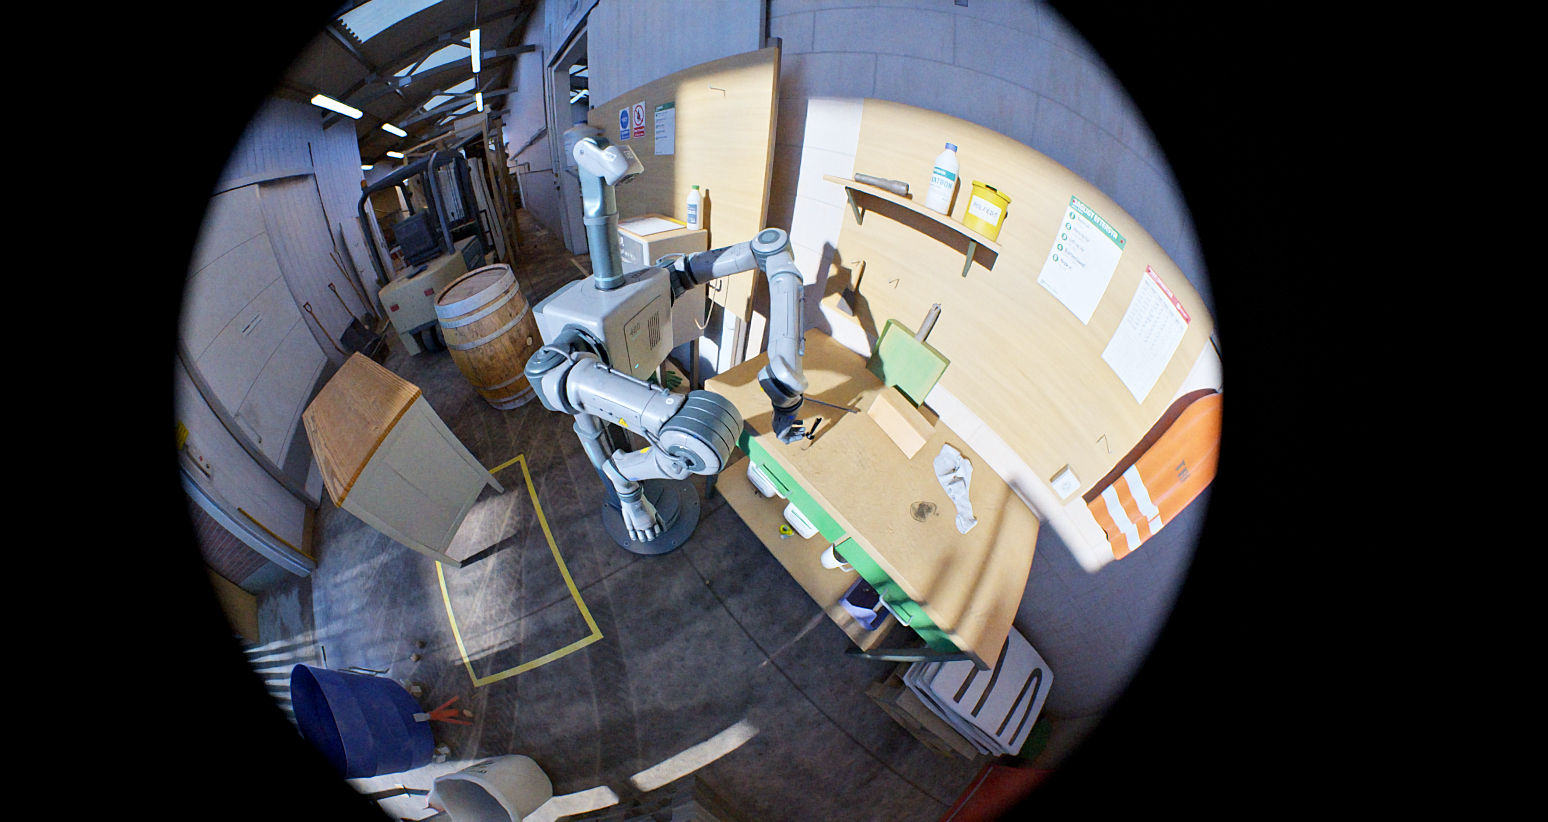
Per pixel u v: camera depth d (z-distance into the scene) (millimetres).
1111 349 209
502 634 925
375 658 490
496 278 1543
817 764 503
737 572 1275
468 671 718
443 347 2461
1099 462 269
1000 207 333
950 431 779
